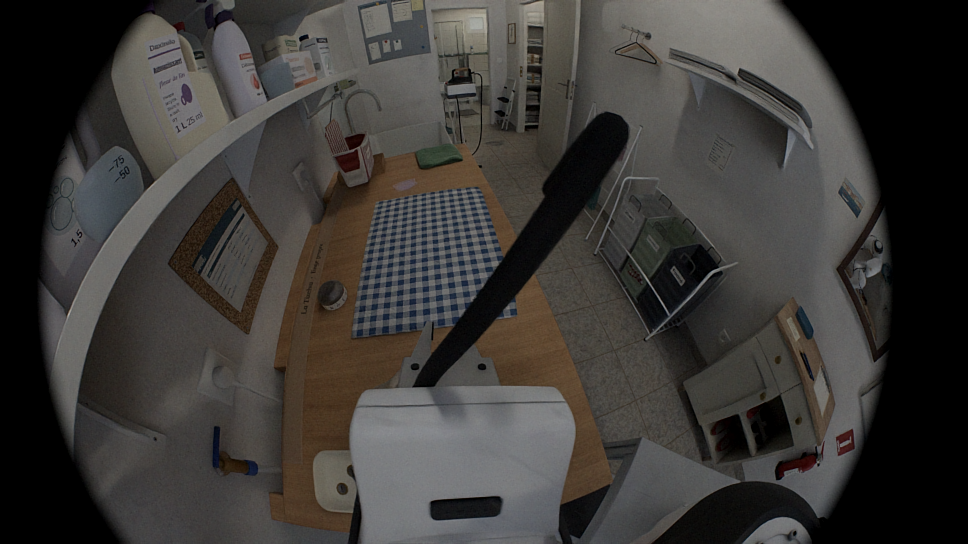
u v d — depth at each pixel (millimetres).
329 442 360
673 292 1057
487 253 596
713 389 789
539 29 2371
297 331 502
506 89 3227
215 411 250
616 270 1670
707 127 736
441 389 66
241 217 394
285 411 390
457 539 53
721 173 769
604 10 888
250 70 183
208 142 117
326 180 911
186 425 179
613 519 301
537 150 2850
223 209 336
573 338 1392
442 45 3285
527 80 2850
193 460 162
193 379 224
